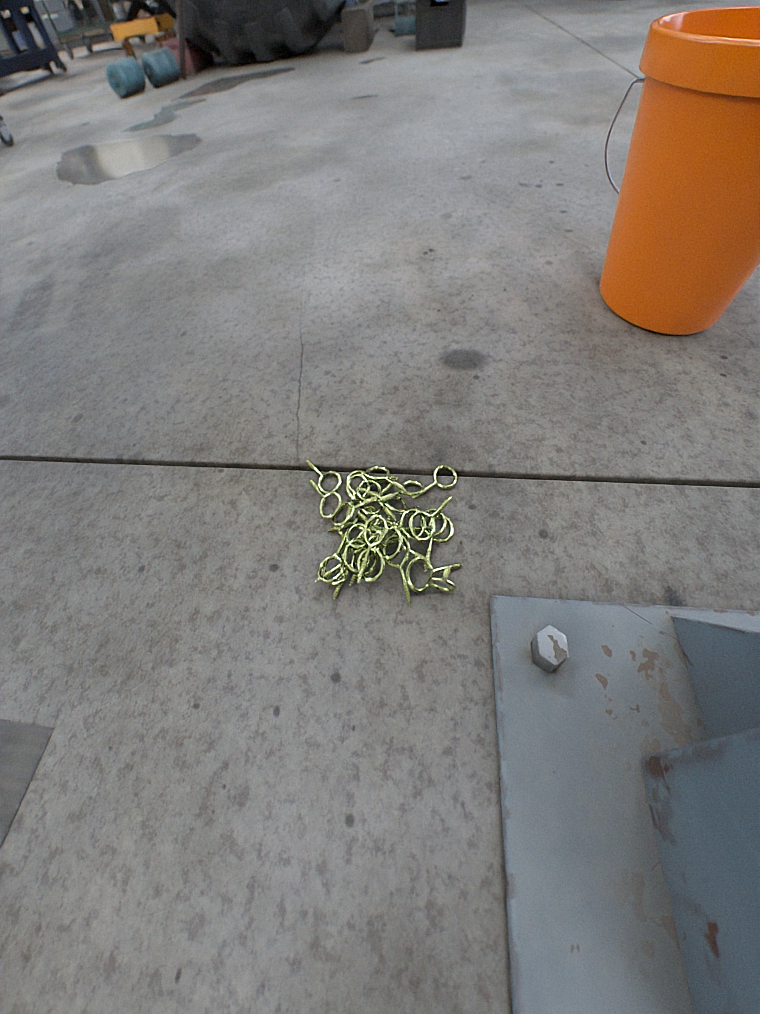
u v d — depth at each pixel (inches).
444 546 14.95
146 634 13.98
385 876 9.73
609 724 10.74
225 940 9.28
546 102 50.90
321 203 36.22
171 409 21.08
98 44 247.95
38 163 59.98
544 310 23.13
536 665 11.82
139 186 45.92
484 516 15.52
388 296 25.50
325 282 27.36
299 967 8.91
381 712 11.93
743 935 6.49
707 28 17.70
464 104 53.58
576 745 10.55
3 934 9.60
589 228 28.79
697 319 19.72
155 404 21.47
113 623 14.33
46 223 41.94
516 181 35.27
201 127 61.20
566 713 11.01
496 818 10.19
